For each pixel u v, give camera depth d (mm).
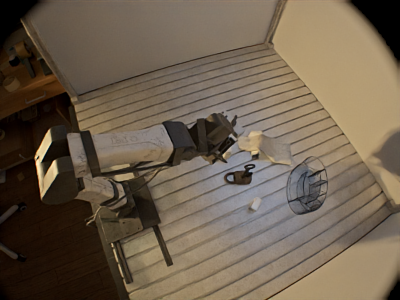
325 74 867
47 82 996
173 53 951
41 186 325
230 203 759
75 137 320
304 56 932
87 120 875
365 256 558
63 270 1328
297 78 1019
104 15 665
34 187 1543
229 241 708
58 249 1380
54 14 577
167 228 717
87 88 918
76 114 886
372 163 810
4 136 1384
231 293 645
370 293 366
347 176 818
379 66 622
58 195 337
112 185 520
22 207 1431
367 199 782
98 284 1310
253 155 823
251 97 953
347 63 744
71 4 576
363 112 767
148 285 656
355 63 711
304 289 578
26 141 1452
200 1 761
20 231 1408
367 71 678
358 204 773
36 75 983
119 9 669
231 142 566
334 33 733
